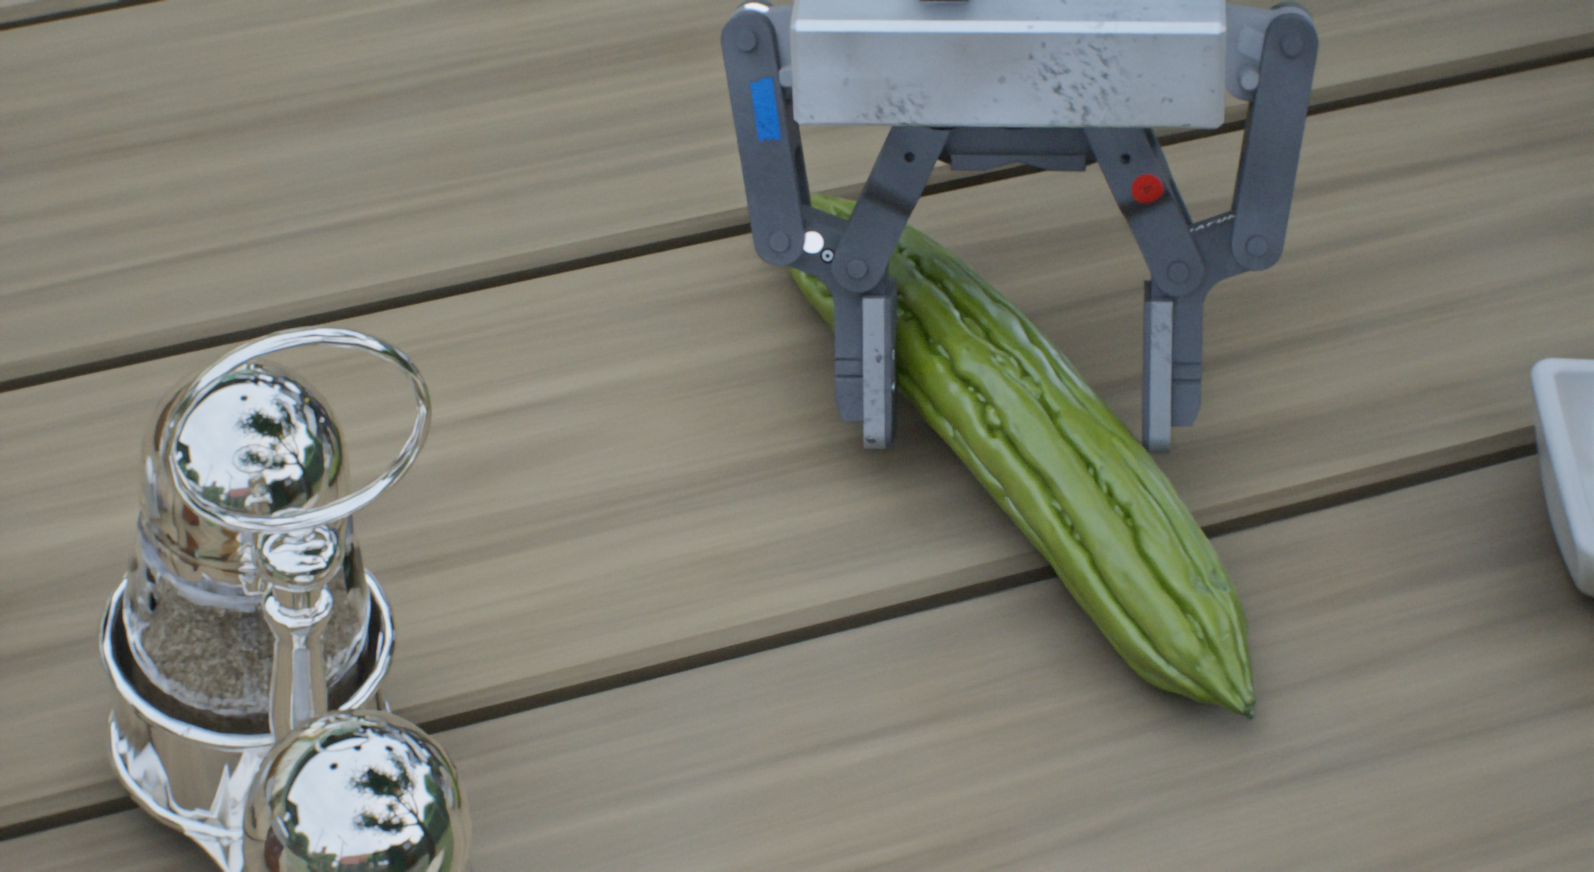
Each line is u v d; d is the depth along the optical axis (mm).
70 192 930
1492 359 937
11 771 797
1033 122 771
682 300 923
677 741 822
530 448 882
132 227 923
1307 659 857
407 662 831
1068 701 841
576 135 964
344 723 666
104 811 800
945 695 839
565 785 810
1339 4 1035
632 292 924
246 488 717
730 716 829
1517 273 961
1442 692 854
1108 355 924
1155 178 838
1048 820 816
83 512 853
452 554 855
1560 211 981
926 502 882
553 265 933
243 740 751
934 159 842
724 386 903
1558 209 981
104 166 938
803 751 823
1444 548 887
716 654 848
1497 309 950
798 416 898
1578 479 860
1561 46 1035
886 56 764
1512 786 836
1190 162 980
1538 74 1022
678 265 932
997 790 821
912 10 765
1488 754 842
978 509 882
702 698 832
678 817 807
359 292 916
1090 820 817
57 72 963
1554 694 857
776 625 852
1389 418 918
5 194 928
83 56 968
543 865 794
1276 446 907
